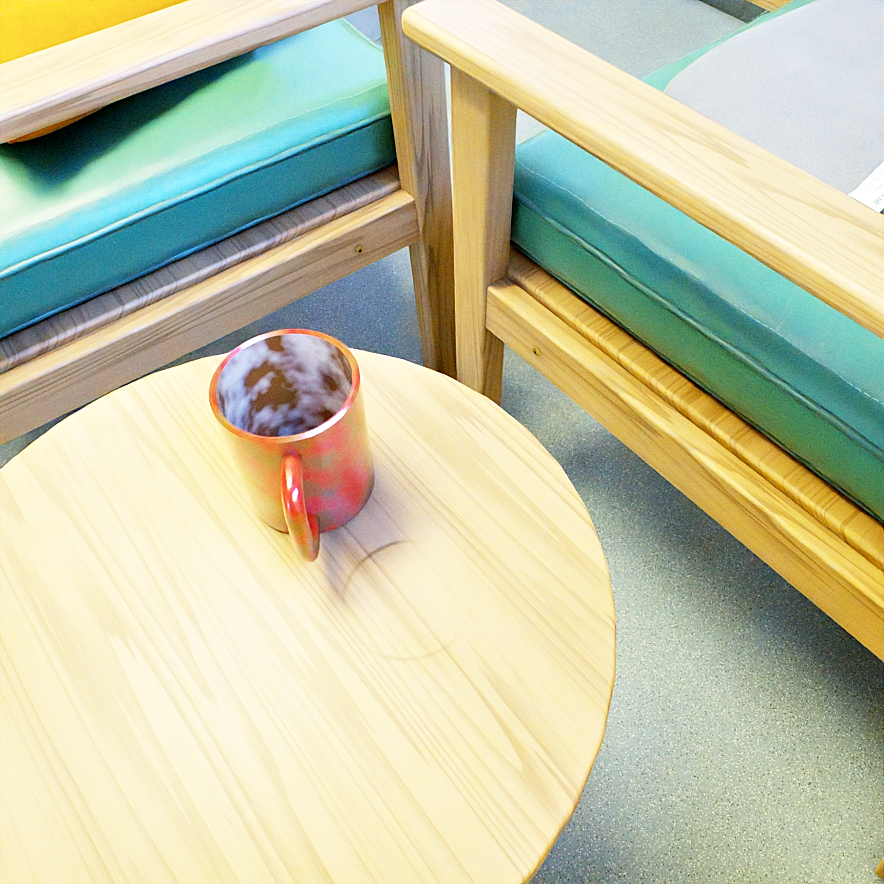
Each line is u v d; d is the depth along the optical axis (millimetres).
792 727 934
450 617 475
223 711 447
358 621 475
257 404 509
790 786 897
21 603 488
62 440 558
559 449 1169
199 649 468
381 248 962
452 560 497
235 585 491
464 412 563
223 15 691
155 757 433
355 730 439
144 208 804
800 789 895
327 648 466
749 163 554
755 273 696
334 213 924
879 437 616
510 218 810
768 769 908
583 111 595
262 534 511
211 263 876
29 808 420
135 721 445
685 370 752
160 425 563
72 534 515
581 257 773
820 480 696
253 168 841
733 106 743
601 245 751
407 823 411
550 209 782
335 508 494
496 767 426
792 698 953
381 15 799
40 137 830
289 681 455
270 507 489
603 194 765
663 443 754
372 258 963
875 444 618
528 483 528
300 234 914
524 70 629
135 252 823
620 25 1846
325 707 446
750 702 952
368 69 909
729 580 1043
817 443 659
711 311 691
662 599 1030
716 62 769
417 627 472
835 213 522
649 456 782
